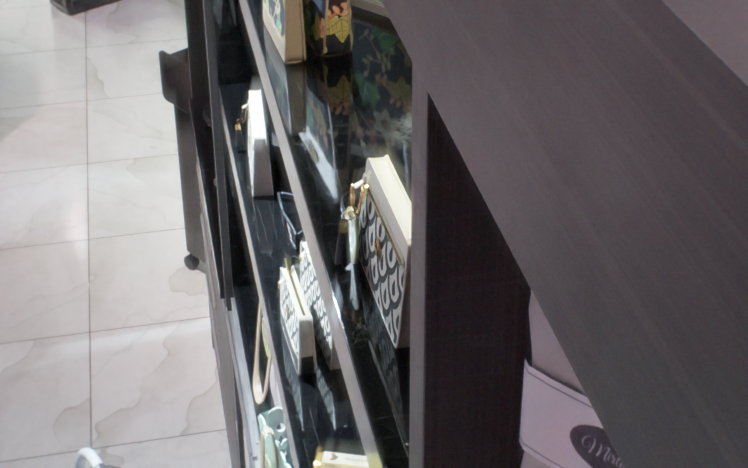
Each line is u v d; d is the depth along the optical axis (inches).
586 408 26.56
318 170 56.86
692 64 10.13
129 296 187.70
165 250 198.03
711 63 9.79
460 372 29.61
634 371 12.09
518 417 30.62
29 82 248.47
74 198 211.39
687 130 10.35
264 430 86.40
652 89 10.98
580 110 12.86
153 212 207.53
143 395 168.65
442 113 18.90
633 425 12.26
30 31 269.18
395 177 47.63
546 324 26.47
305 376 76.83
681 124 10.46
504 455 31.09
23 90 245.52
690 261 10.55
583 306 13.38
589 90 12.54
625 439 12.52
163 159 222.37
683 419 11.03
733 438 10.07
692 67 10.14
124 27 270.70
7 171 219.10
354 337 46.52
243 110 106.40
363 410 43.68
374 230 47.98
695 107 10.16
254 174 93.50
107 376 172.04
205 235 162.00
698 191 10.26
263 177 93.80
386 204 46.41
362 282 49.48
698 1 8.56
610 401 12.84
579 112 12.90
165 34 267.51
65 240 200.59
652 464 11.87
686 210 10.53
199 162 145.28
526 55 14.48
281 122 61.08
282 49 66.15
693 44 10.08
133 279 191.40
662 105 10.81
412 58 20.61
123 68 253.61
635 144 11.50
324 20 65.43
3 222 205.18
